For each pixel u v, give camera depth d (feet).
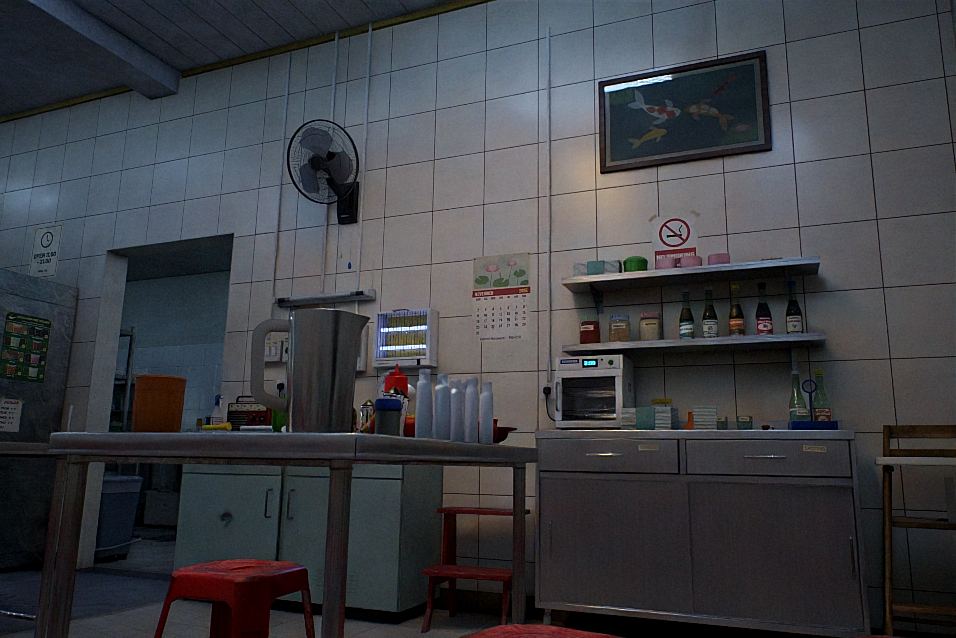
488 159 12.615
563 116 12.201
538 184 12.149
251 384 3.625
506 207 12.303
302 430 3.489
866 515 9.402
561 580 9.363
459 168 12.815
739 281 10.574
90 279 16.030
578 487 9.501
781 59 10.939
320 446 3.244
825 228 10.249
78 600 11.644
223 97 15.459
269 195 14.437
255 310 14.027
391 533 10.409
